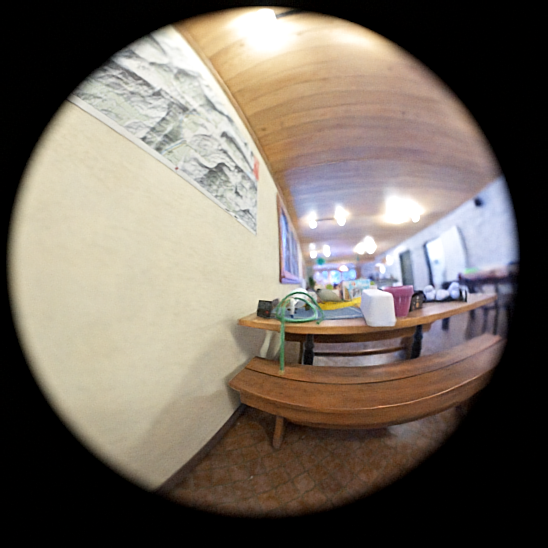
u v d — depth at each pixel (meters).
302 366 0.503
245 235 0.771
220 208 0.550
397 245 3.774
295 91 0.463
